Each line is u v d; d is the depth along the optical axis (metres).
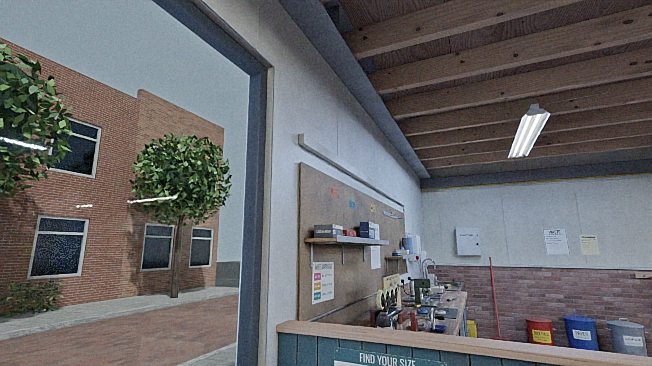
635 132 4.026
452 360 1.216
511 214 5.579
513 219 5.554
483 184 5.788
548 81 2.876
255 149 1.579
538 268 5.175
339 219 2.271
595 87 3.246
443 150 4.887
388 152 3.963
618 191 5.073
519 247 5.450
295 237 1.744
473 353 1.179
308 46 2.105
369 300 2.722
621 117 3.616
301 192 1.797
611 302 4.770
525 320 5.127
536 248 5.355
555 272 5.083
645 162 4.943
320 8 1.846
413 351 1.274
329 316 1.989
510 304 5.241
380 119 3.393
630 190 5.020
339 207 2.290
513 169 5.692
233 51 1.472
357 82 2.647
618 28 2.233
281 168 1.674
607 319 4.756
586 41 2.292
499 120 3.536
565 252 5.194
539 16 2.267
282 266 1.605
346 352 1.374
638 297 4.667
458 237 5.703
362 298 2.640
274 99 1.670
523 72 2.963
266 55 1.637
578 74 2.796
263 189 1.583
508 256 5.492
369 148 3.210
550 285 5.078
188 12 1.244
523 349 1.140
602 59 2.749
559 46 2.352
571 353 1.105
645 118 3.535
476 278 5.491
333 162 2.238
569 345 4.672
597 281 4.869
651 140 4.431
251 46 1.537
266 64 1.681
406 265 4.204
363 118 3.108
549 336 4.685
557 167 5.363
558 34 2.369
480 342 1.219
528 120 3.272
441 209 6.043
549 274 5.107
